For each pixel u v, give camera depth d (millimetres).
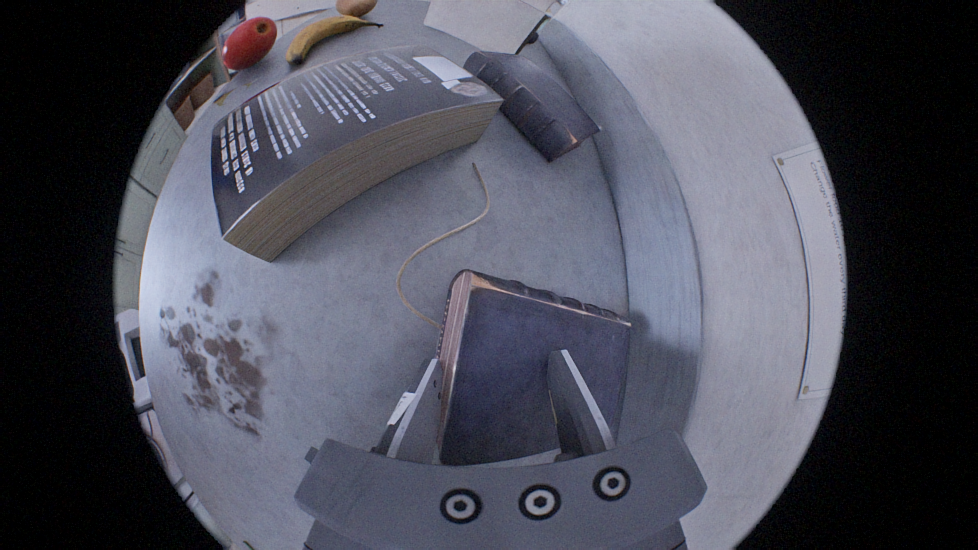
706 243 125
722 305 108
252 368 66
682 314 140
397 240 114
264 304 77
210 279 56
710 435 83
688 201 139
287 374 78
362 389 96
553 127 142
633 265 198
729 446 54
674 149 139
